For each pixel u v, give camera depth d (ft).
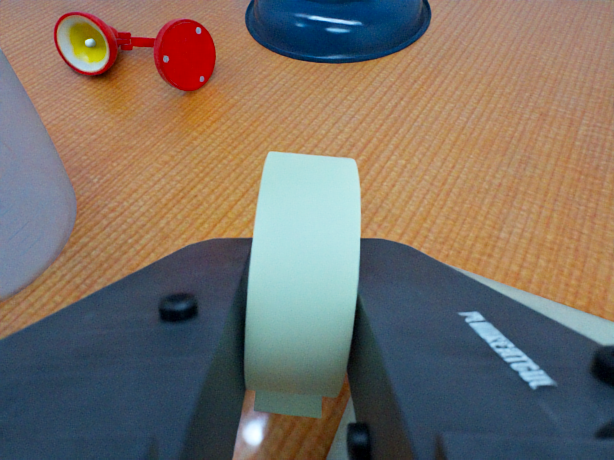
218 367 0.184
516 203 0.691
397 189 0.722
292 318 0.240
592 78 0.890
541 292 0.590
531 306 0.509
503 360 0.172
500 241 0.646
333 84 0.922
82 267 0.650
